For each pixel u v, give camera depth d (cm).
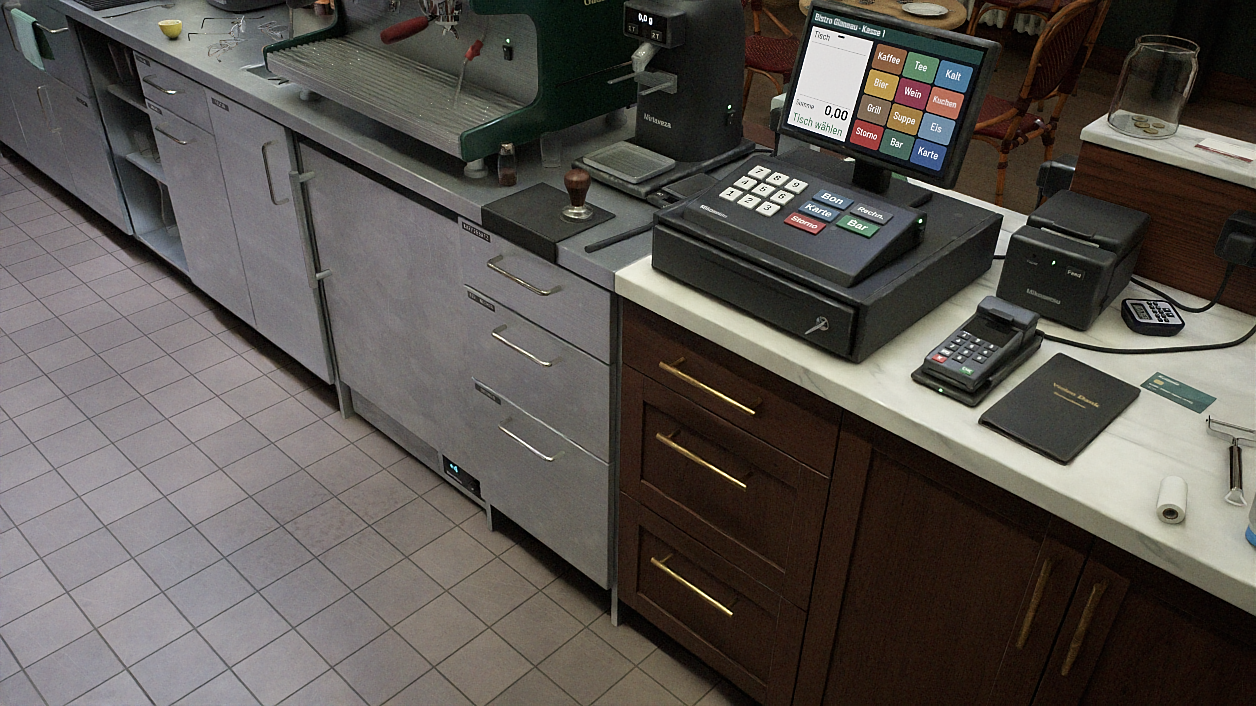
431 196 199.7
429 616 223.7
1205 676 125.1
